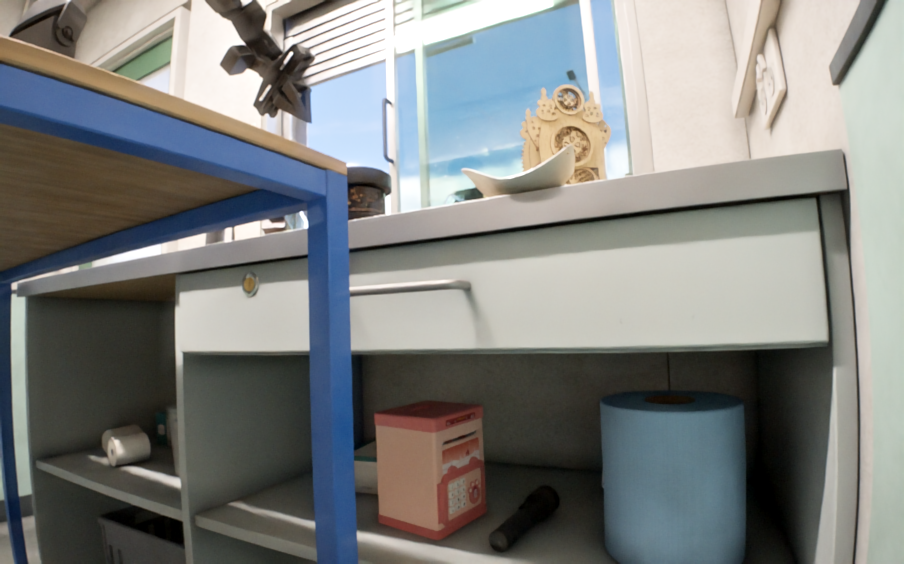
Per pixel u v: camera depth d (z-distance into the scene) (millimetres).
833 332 397
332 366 474
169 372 1450
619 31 1026
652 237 464
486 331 537
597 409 974
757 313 420
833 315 397
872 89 298
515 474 965
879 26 264
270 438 948
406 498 712
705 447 525
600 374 974
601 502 788
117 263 860
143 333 1382
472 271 548
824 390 425
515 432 1048
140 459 1088
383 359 1211
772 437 704
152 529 1341
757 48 606
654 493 540
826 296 408
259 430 924
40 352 1116
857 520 379
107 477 966
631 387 946
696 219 447
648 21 959
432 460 684
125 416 1309
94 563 1171
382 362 1212
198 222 600
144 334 1385
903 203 275
